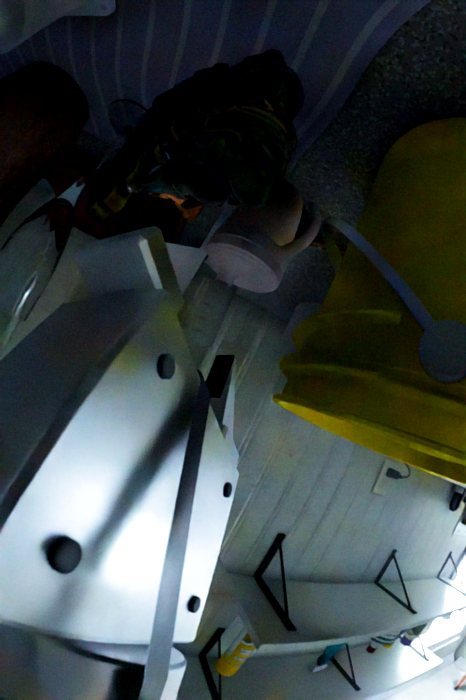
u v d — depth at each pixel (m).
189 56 0.157
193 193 0.124
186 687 0.413
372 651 0.619
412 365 0.074
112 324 0.059
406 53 0.098
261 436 0.645
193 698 0.380
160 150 0.154
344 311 0.104
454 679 0.828
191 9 0.116
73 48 0.161
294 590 0.600
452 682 0.800
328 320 0.117
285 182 0.253
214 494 0.092
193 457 0.068
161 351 0.066
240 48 0.140
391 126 0.152
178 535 0.051
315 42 0.117
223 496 0.100
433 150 0.116
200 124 0.116
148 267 0.074
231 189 0.111
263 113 0.105
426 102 0.121
